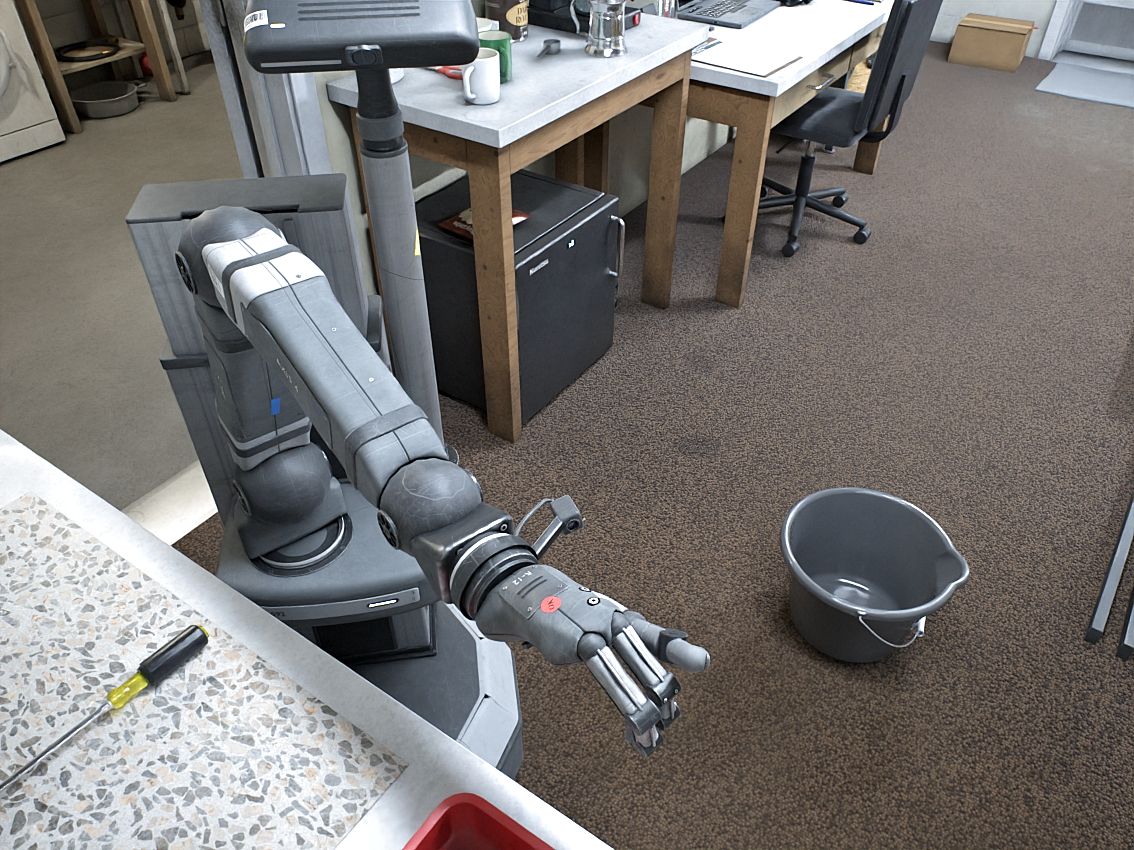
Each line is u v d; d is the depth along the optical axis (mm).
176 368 1064
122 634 759
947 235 3249
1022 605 1905
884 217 3364
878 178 3645
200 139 3978
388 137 917
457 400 2470
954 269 3051
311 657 742
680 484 2202
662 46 2160
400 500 615
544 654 518
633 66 2063
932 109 4277
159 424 2389
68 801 643
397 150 931
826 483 2205
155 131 4053
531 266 2079
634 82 2153
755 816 1541
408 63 822
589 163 2880
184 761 667
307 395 677
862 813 1545
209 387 1092
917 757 1628
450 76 1966
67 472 2238
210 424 1128
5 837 622
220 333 840
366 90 886
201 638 735
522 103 1846
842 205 3415
